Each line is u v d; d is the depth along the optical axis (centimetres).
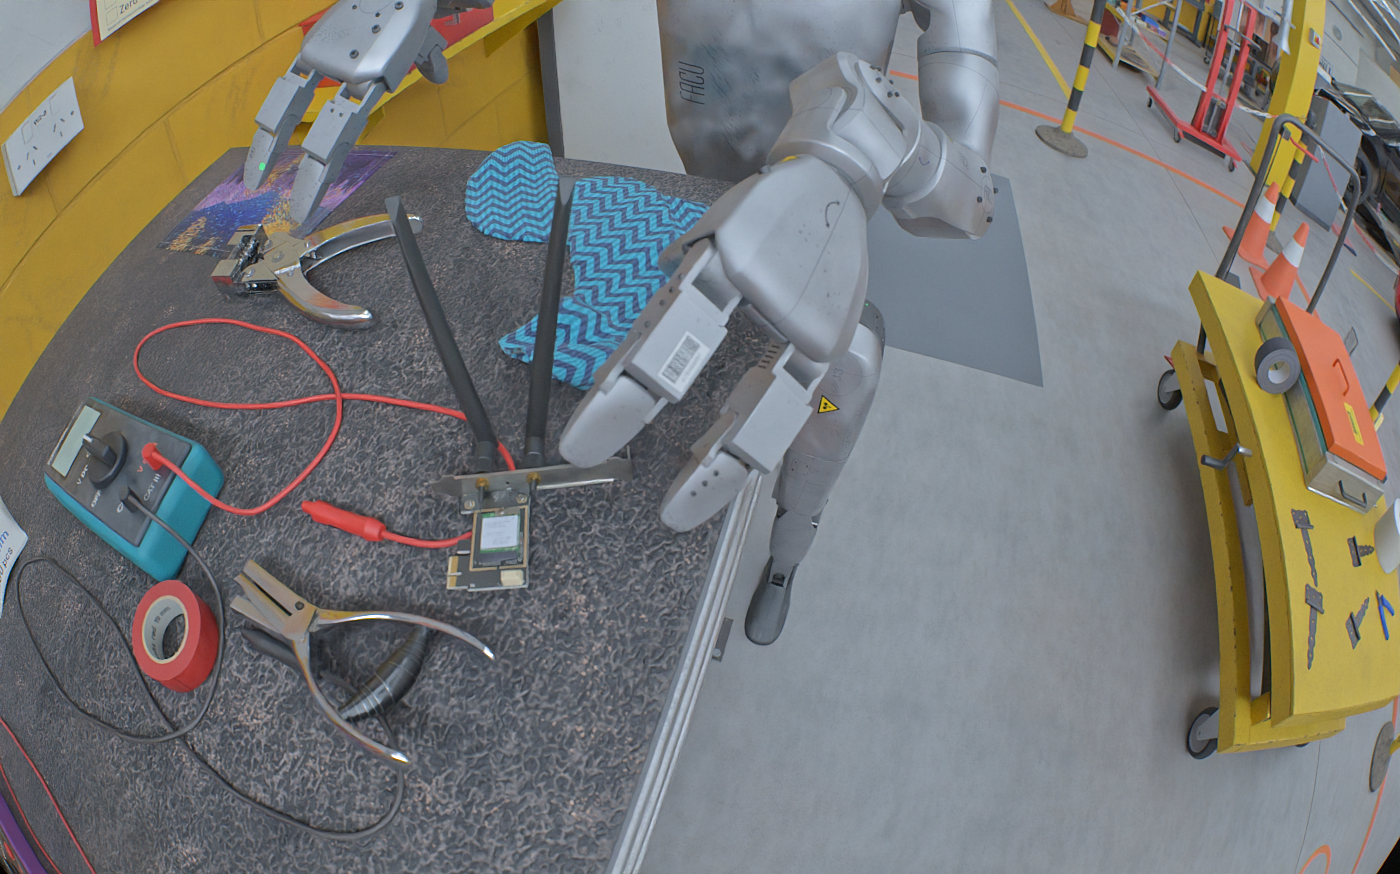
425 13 33.7
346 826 22.0
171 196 60.0
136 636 23.9
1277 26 406.0
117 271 49.0
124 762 20.4
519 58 136.9
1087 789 94.7
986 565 129.1
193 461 30.0
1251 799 81.0
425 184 54.1
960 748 104.0
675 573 31.5
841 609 123.5
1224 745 78.8
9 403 37.9
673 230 47.0
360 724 25.4
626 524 33.2
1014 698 109.6
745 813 97.9
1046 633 118.1
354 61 31.7
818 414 74.6
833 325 28.0
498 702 26.9
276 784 22.6
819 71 32.9
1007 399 159.1
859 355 69.4
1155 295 194.0
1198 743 91.8
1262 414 99.0
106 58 38.5
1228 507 111.1
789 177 26.9
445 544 31.6
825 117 29.1
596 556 32.0
